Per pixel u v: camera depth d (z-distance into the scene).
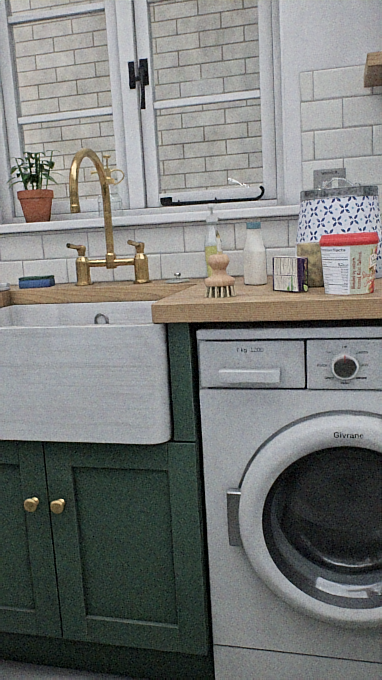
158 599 1.367
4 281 1.966
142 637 1.385
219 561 1.325
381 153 1.624
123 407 1.256
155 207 2.004
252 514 1.234
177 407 1.260
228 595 1.334
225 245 1.771
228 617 1.344
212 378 1.247
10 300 1.759
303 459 1.206
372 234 1.146
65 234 1.885
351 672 1.299
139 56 1.924
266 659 1.343
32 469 1.374
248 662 1.355
